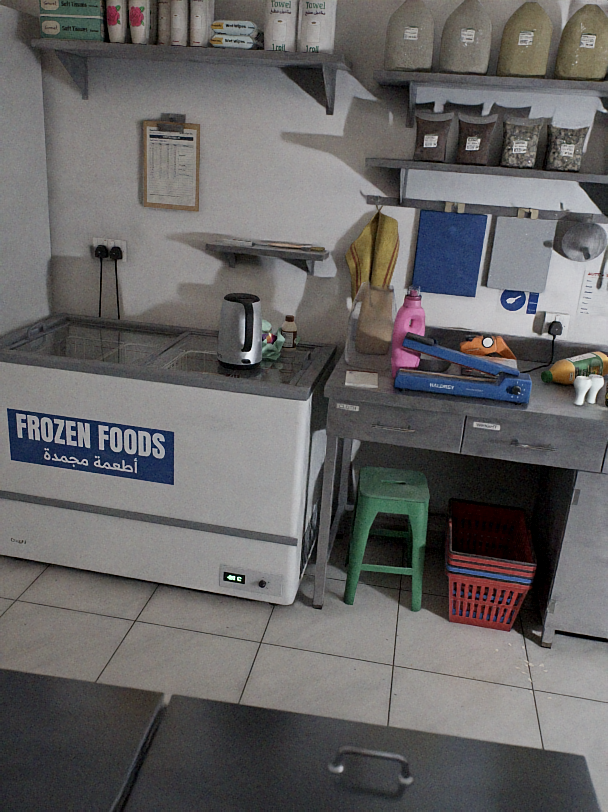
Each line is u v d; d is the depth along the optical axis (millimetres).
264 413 2355
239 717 1067
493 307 2747
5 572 2746
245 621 2563
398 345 2367
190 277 2947
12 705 1060
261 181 2767
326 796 948
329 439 2429
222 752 1004
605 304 2663
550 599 2429
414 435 2341
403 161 2417
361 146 2654
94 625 2487
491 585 2529
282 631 2524
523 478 2943
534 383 2488
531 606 2764
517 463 2928
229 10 2594
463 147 2397
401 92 2569
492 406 2230
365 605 2700
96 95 2785
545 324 2693
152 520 2569
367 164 2442
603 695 2327
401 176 2507
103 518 2615
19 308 2825
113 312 3065
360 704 2218
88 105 2803
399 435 2351
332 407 2365
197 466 2468
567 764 1025
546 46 2261
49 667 2280
